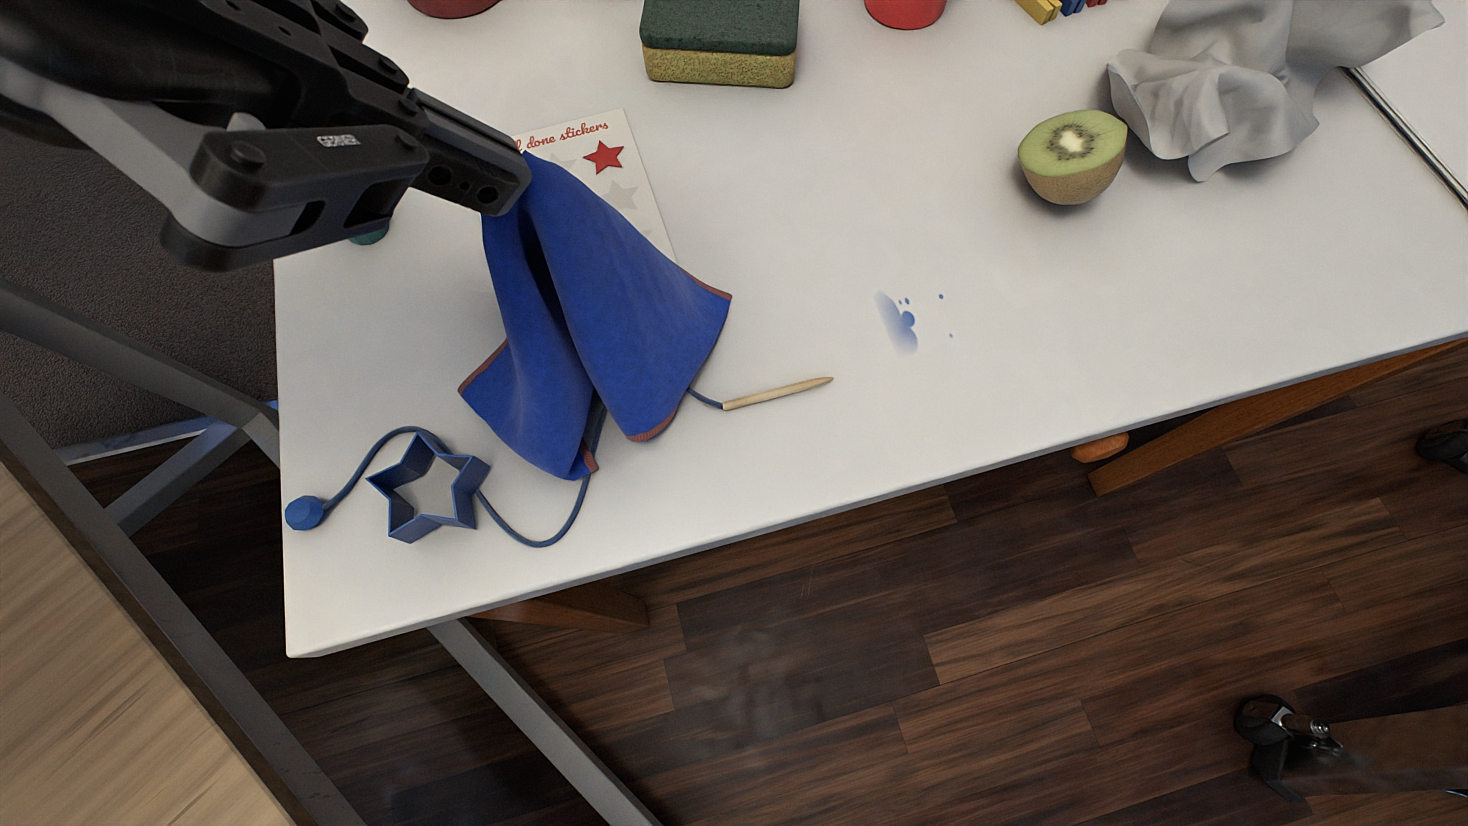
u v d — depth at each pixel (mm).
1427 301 345
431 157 175
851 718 932
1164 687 946
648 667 956
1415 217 363
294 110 146
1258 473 1057
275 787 354
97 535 423
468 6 409
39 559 390
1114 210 365
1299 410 661
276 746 384
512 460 314
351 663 957
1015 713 934
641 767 910
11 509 400
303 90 144
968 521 1030
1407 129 379
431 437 315
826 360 333
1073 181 328
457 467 308
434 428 320
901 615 981
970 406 324
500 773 908
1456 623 978
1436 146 369
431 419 322
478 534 302
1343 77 398
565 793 899
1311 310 343
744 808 893
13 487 405
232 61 129
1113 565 1006
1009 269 351
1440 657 961
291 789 365
